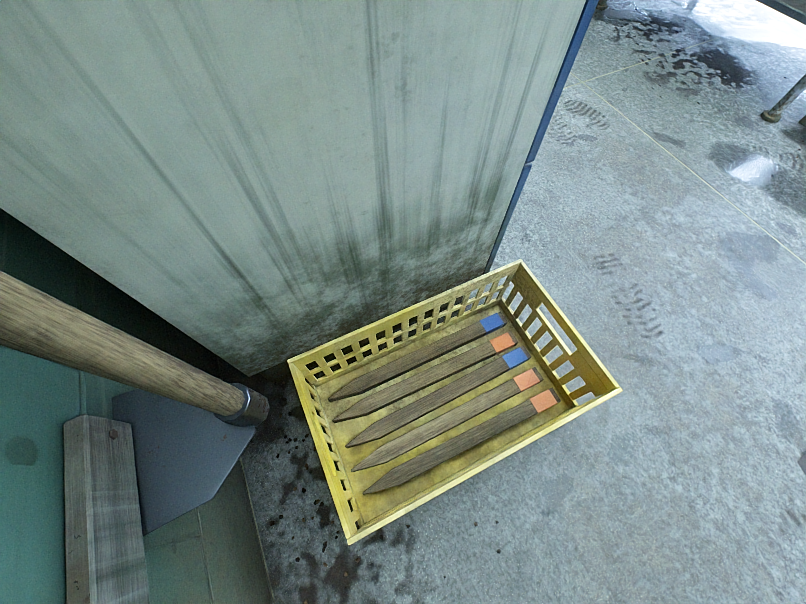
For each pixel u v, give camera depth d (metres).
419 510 0.680
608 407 0.770
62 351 0.198
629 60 1.410
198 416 0.430
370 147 0.384
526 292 0.736
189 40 0.243
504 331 0.846
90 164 0.277
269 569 0.638
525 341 0.825
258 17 0.249
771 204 1.045
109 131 0.265
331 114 0.333
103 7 0.212
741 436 0.740
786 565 0.637
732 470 0.710
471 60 0.352
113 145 0.274
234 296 0.487
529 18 0.342
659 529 0.663
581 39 0.392
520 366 0.805
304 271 0.511
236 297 0.491
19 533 0.276
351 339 0.652
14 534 0.272
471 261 0.735
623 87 1.324
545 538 0.658
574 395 0.724
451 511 0.679
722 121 1.227
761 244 0.976
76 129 0.255
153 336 0.594
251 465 0.719
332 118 0.336
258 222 0.400
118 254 0.354
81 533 0.307
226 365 0.820
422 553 0.648
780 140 1.179
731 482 0.700
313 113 0.324
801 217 1.021
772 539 0.655
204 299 0.465
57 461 0.332
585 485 0.699
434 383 0.781
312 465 0.719
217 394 0.343
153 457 0.405
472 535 0.661
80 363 0.211
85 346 0.206
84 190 0.291
